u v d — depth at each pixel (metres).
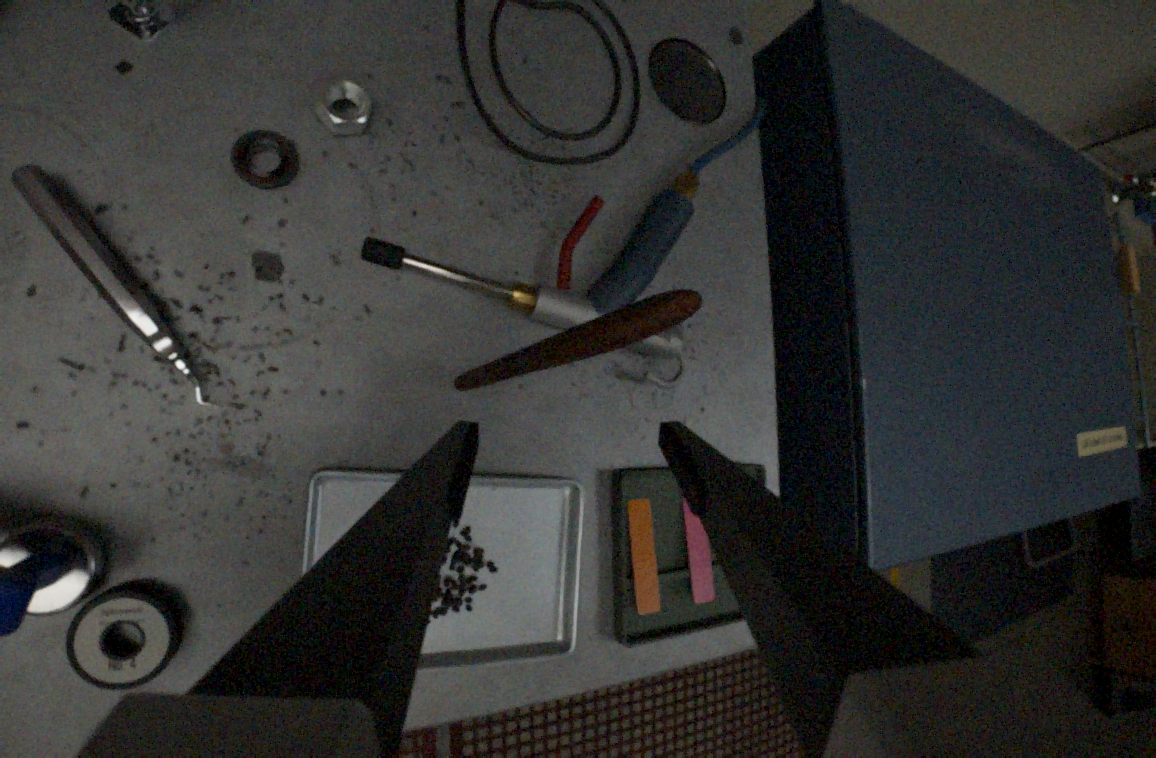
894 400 0.466
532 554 0.333
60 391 0.237
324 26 0.313
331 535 0.284
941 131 0.565
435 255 0.331
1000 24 0.665
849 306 0.464
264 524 0.273
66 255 0.243
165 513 0.252
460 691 0.307
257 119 0.291
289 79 0.301
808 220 0.510
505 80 0.365
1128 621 2.387
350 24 0.320
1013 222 0.622
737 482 0.095
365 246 0.299
